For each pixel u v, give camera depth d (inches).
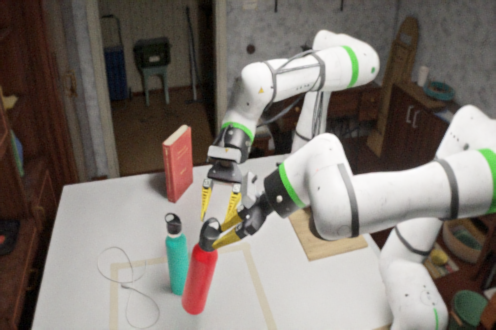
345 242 57.42
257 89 40.84
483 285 89.29
